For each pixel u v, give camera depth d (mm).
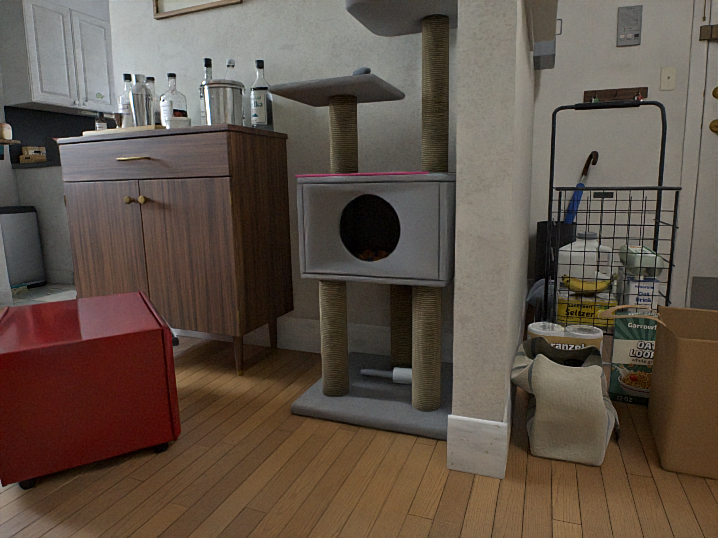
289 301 1929
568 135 2491
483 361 1077
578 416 1133
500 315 1045
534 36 1616
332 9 1702
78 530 948
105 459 1203
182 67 1977
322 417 1396
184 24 1938
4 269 2808
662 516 955
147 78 1891
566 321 1648
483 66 971
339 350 1450
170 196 1624
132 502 1035
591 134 2450
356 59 1702
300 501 1036
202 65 1940
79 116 3981
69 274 3451
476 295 1057
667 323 1320
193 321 1681
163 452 1236
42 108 3584
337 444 1266
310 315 1954
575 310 1653
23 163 3422
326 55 1740
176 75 1994
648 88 2321
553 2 1303
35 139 3634
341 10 1691
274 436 1311
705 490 1030
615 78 2366
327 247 1349
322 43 1738
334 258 1347
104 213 1752
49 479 1117
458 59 986
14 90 3343
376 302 1836
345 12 1687
